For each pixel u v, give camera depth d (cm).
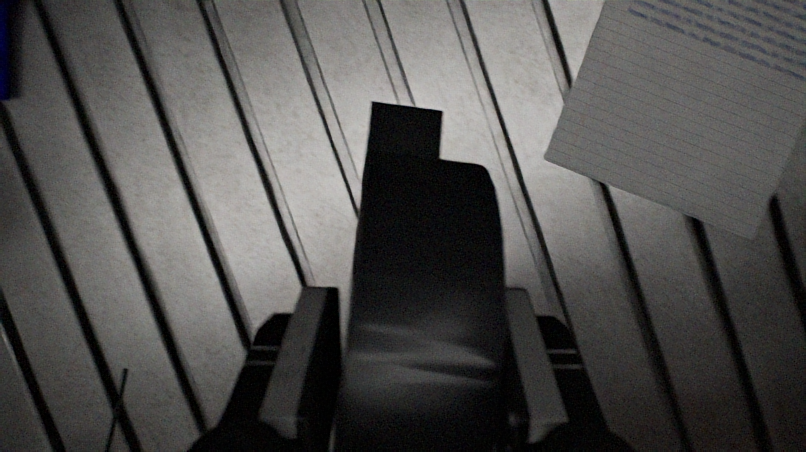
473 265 10.0
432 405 9.3
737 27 37.7
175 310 39.9
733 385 39.7
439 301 9.6
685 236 38.9
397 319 9.4
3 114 39.9
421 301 9.6
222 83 38.7
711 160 38.5
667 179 38.6
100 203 39.4
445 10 38.0
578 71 38.1
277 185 40.3
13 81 38.9
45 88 38.9
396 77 39.6
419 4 38.0
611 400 39.9
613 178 38.7
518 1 37.9
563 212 38.9
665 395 41.1
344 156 40.1
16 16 38.5
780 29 37.7
